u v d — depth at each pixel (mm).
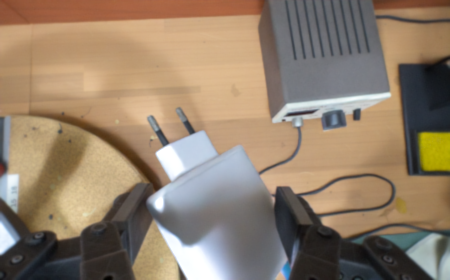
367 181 363
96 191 303
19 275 70
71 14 358
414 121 367
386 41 392
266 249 123
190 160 126
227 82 375
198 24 385
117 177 306
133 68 373
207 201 113
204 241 105
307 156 364
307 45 292
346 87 287
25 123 310
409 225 350
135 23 382
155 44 379
